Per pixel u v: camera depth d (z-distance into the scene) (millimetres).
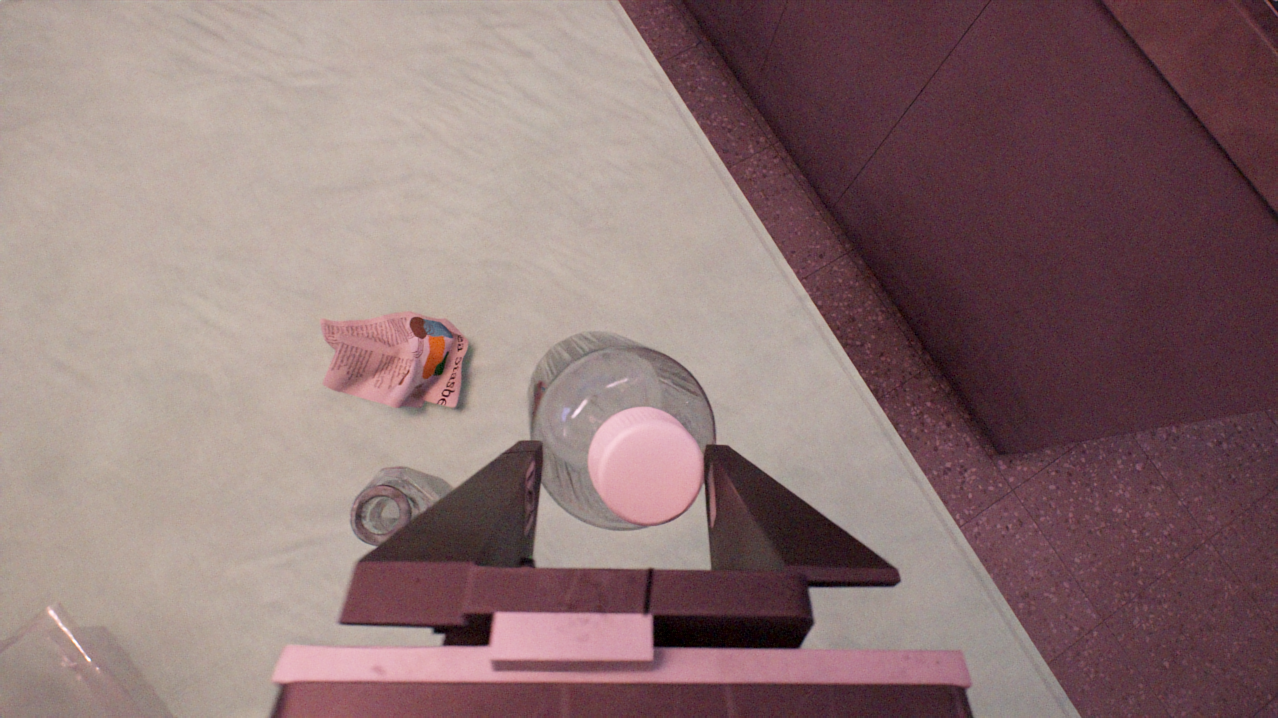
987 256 1147
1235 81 684
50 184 529
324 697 93
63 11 563
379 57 577
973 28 944
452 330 514
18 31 556
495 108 574
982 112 1004
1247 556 1407
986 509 1386
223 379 506
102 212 527
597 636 96
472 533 121
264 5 579
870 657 101
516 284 541
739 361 541
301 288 526
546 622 97
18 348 499
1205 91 712
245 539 482
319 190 545
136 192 533
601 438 187
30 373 496
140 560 474
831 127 1345
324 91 565
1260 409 860
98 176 534
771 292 556
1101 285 975
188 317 514
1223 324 846
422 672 97
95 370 500
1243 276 795
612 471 177
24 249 516
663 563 501
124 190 533
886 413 1415
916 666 101
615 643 96
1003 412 1327
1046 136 930
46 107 543
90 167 535
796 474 524
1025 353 1187
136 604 467
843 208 1453
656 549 503
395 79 573
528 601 99
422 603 103
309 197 543
